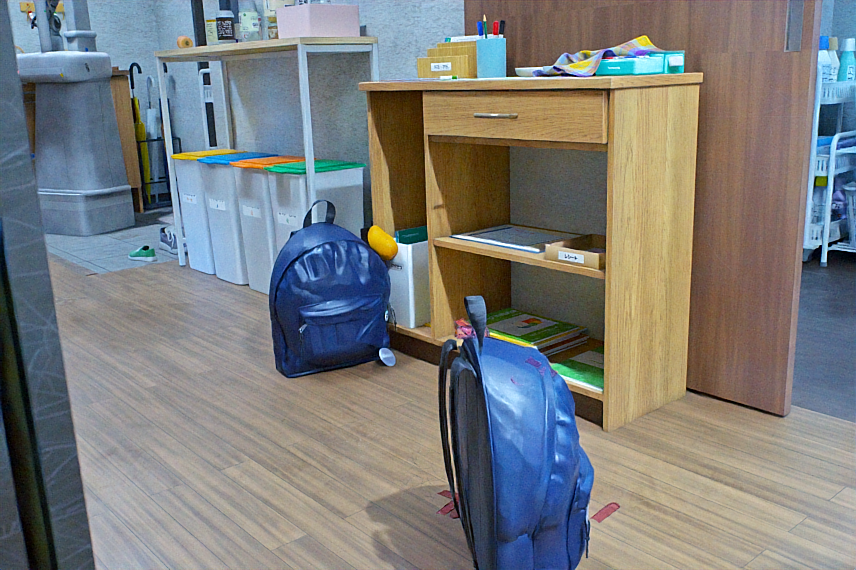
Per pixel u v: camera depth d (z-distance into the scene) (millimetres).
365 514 1519
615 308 1758
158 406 2056
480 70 2148
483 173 2236
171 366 2340
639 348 1843
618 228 1718
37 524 467
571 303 2222
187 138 5242
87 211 4341
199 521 1515
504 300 2376
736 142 1813
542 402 1166
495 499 1136
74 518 444
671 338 1923
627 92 1661
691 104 1817
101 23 5052
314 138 3148
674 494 1550
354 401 2044
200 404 2059
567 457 1151
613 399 1810
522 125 1820
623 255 1745
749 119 1780
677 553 1364
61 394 428
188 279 3349
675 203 1840
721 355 1942
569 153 2130
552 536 1180
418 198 2409
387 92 2272
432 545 1412
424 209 2431
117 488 1649
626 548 1383
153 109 5190
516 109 1824
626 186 1712
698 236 1929
